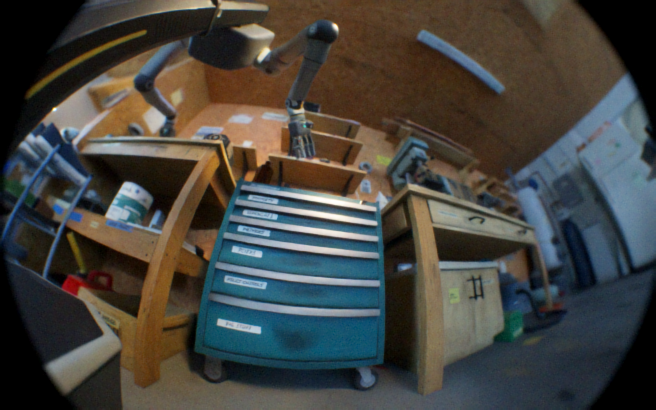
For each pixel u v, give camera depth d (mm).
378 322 549
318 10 845
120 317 244
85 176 274
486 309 645
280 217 663
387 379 500
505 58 836
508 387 206
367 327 531
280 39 1090
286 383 451
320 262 615
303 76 483
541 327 487
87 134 366
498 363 378
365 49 1179
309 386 448
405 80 1421
